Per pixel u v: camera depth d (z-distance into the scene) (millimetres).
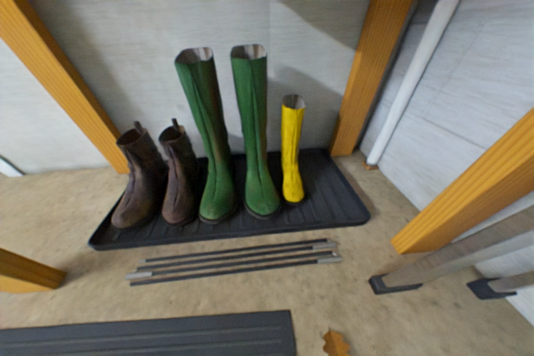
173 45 455
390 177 572
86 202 565
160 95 537
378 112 599
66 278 387
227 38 454
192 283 367
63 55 428
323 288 349
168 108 566
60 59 420
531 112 189
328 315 316
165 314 328
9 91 497
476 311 311
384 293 326
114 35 431
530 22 266
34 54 402
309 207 502
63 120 566
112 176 665
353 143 660
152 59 472
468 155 359
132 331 309
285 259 390
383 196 526
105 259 416
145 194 489
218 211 446
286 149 505
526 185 233
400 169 530
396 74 513
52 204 565
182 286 364
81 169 708
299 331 301
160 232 461
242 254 400
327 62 511
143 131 535
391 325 302
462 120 363
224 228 458
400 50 493
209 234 450
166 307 337
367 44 442
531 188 239
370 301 329
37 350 296
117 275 386
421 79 441
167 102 553
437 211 298
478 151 344
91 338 304
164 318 321
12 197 600
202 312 328
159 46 454
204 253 407
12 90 495
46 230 488
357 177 596
